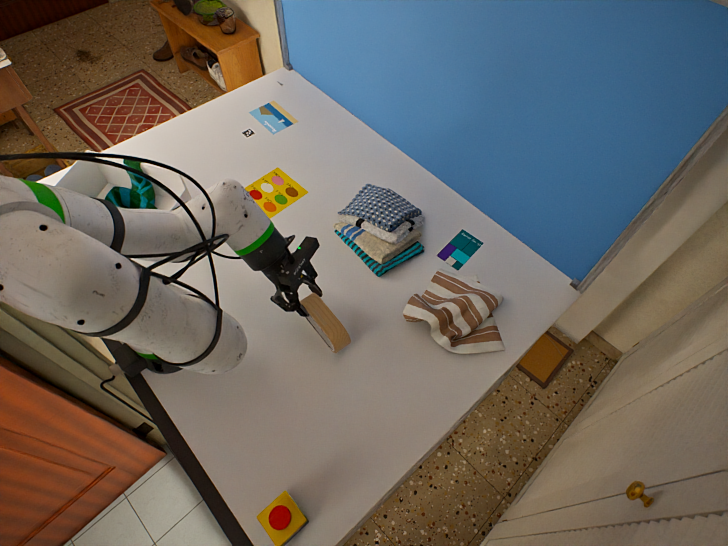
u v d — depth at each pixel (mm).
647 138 840
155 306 587
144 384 1020
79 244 468
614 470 956
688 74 733
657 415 976
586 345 1983
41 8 3165
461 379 1042
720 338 995
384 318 1123
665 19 715
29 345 955
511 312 1142
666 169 846
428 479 1671
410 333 1103
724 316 1107
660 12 714
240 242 911
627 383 1443
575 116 925
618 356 1910
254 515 881
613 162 919
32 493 1231
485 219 1307
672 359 1192
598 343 1954
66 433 1175
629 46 776
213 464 930
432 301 1144
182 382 1022
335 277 1186
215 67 2658
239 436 961
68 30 3229
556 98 935
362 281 1181
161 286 617
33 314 462
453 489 1655
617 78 820
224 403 998
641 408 1113
